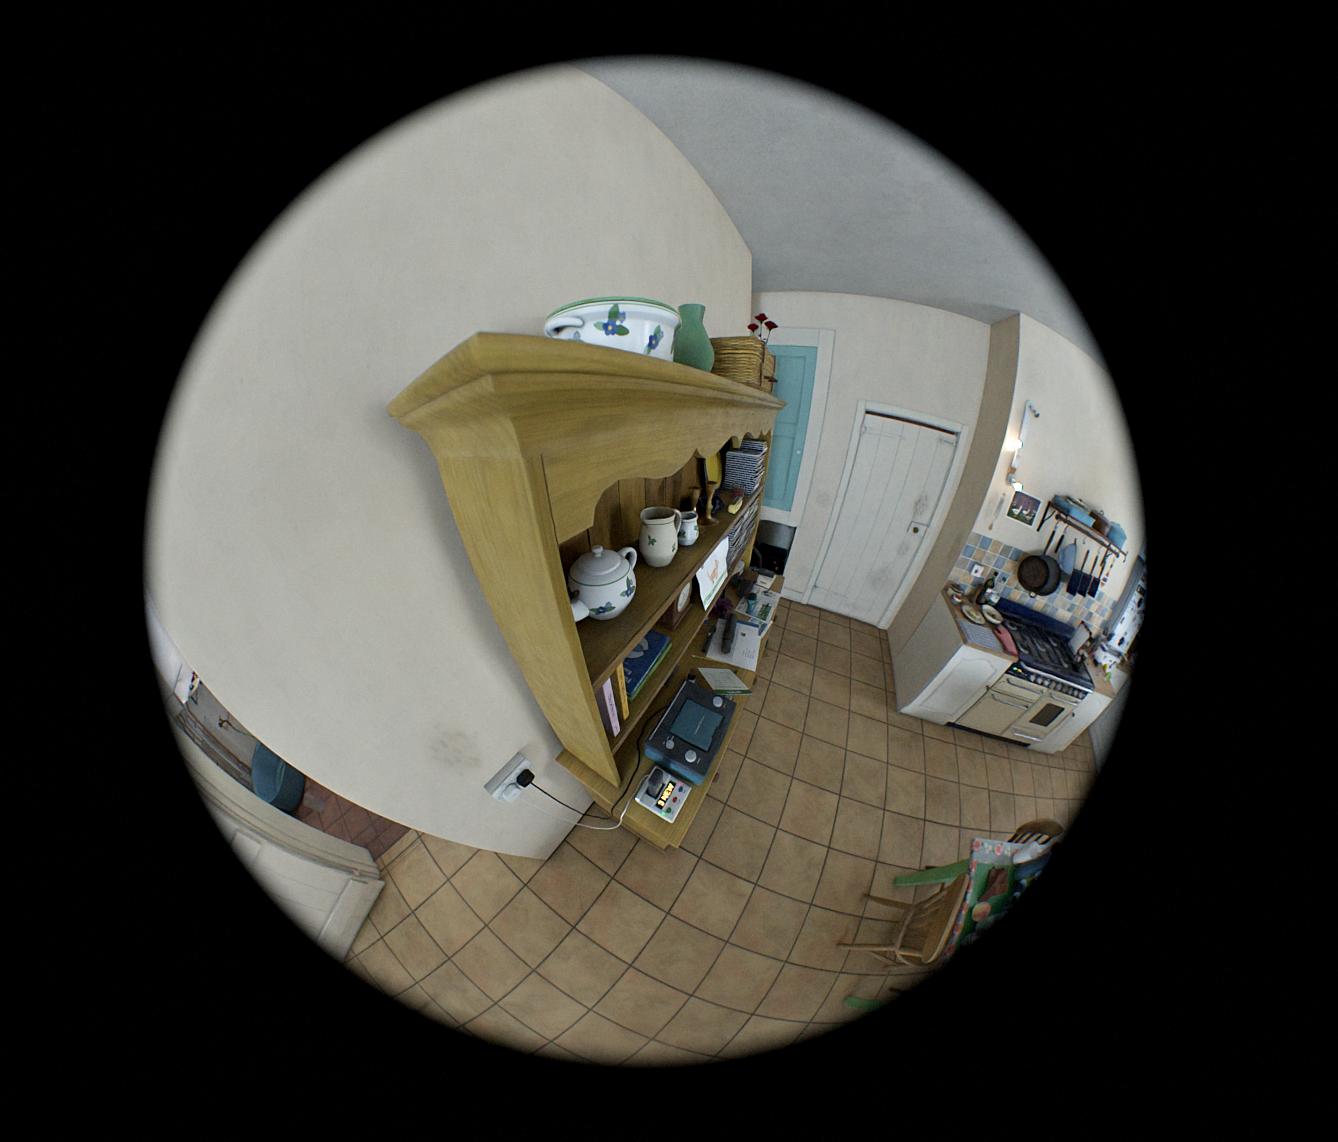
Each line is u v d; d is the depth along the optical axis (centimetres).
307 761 20.8
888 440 167.7
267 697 16.7
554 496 24.2
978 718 110.2
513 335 12.0
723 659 112.5
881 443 172.1
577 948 62.3
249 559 14.9
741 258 100.9
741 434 73.2
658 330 30.6
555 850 107.0
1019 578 99.1
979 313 70.6
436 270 22.4
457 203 17.9
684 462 45.7
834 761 138.9
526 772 64.5
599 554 49.5
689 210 56.9
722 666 109.5
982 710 107.1
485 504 27.7
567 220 32.7
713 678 97.3
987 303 56.1
